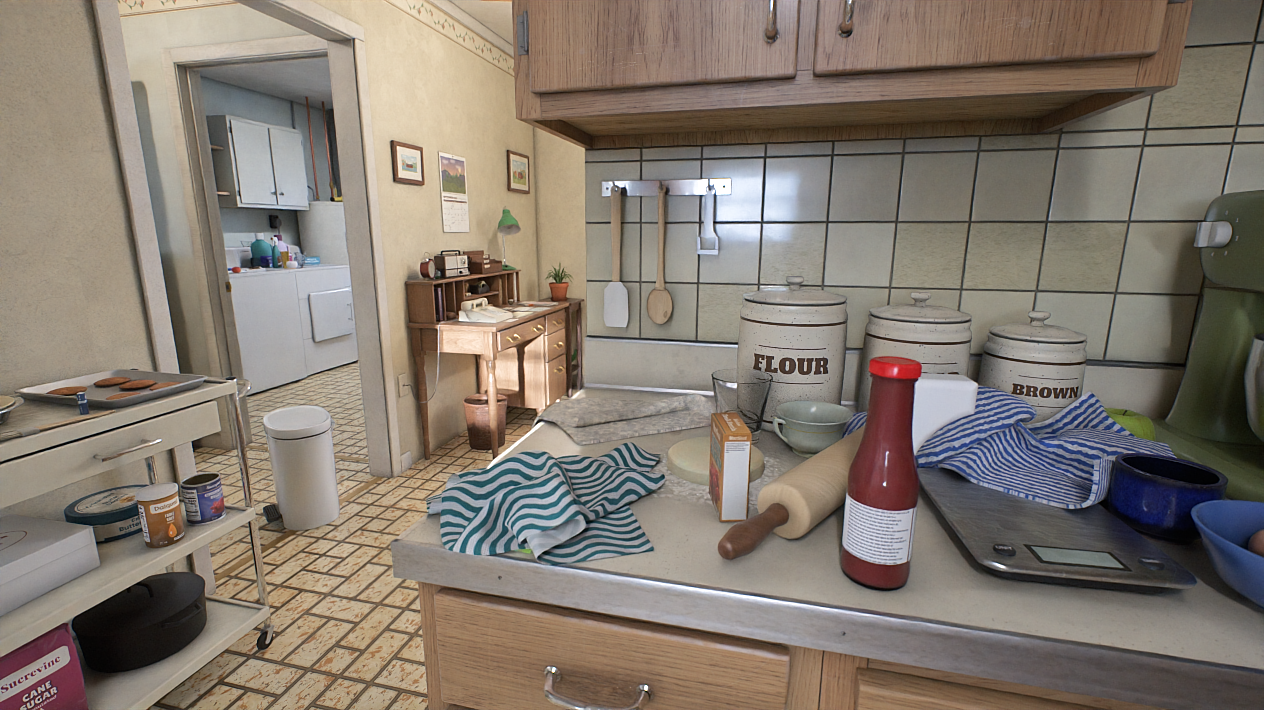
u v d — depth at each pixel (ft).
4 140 4.550
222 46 9.000
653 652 1.800
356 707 4.938
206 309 10.176
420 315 9.670
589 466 2.274
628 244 3.569
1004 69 2.105
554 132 2.949
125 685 4.600
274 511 7.977
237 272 13.998
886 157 3.117
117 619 4.732
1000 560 1.654
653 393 3.652
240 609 5.529
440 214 10.489
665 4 2.296
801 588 1.652
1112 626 1.495
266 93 17.004
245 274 13.867
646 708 1.850
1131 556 1.676
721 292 3.487
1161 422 2.743
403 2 9.154
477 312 9.757
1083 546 1.729
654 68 2.356
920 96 2.188
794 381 2.827
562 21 2.408
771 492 1.919
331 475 7.970
